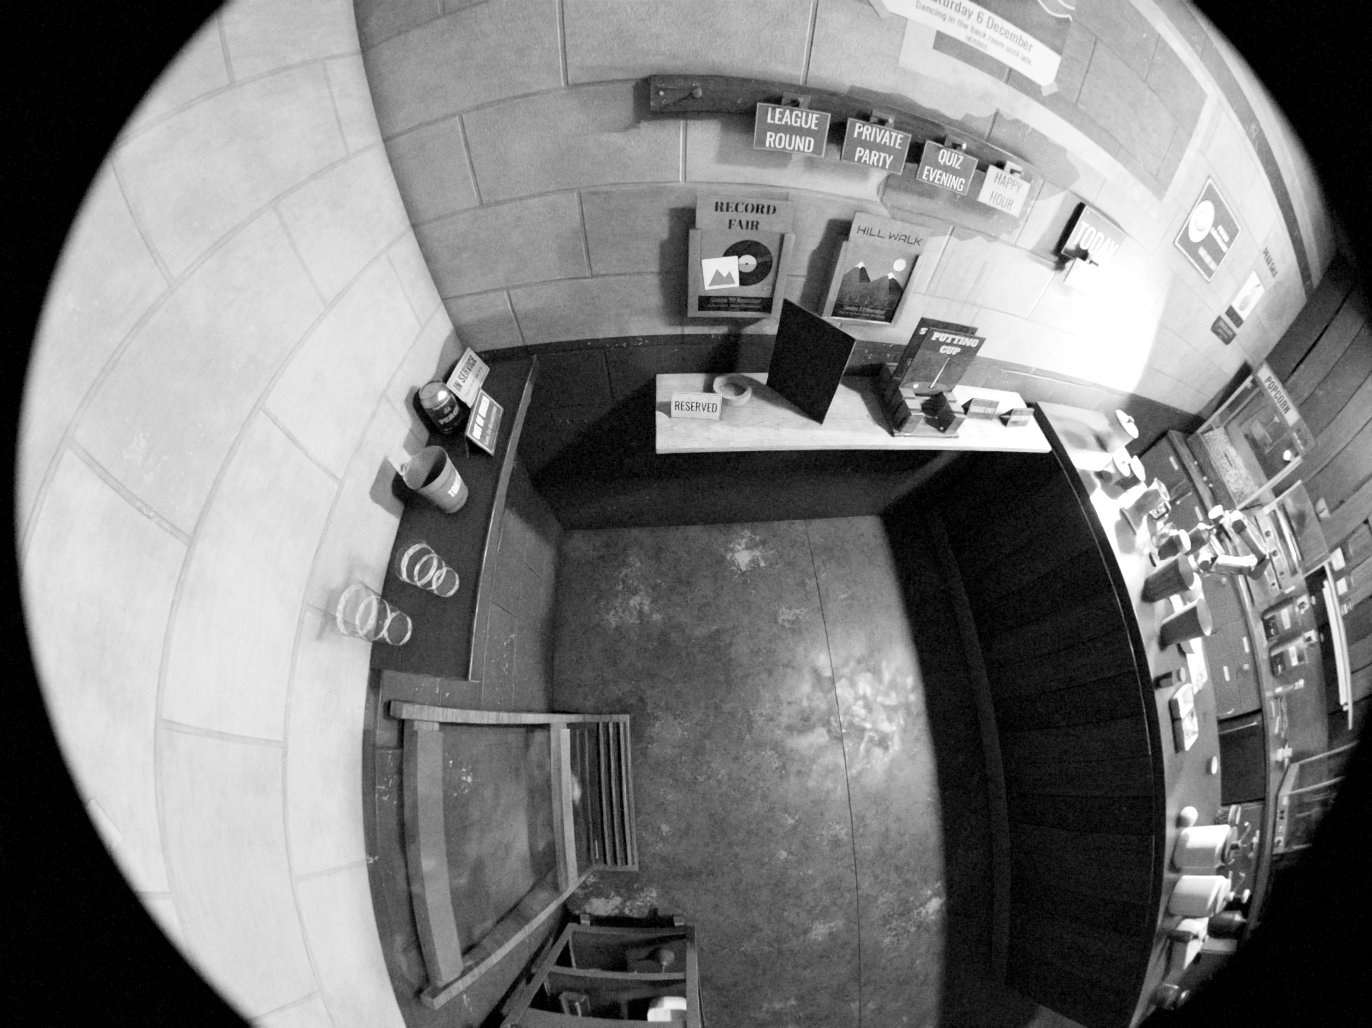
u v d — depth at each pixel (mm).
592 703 1385
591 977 533
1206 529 619
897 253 686
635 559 1712
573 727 1291
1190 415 1163
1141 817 432
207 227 118
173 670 118
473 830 625
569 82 384
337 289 388
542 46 314
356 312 446
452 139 416
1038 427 1028
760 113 446
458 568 575
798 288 805
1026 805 935
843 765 1290
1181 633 568
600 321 846
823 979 765
